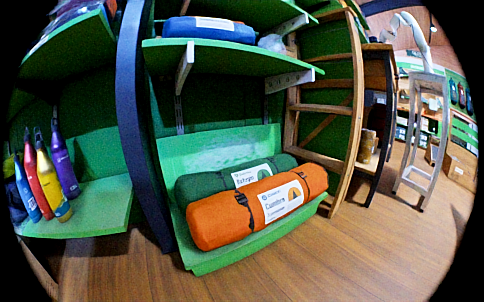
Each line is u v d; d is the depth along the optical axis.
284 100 0.774
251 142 0.700
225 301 0.280
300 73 0.473
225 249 0.353
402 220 0.393
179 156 0.545
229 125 0.650
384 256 0.282
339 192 0.534
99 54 0.219
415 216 0.359
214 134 0.605
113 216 0.233
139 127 0.319
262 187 0.407
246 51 0.306
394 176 0.813
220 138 0.620
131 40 0.228
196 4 0.304
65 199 0.174
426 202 0.326
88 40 0.130
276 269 0.384
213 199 0.367
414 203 0.447
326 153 0.749
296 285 0.312
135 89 0.284
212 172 0.513
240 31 0.288
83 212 0.212
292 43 0.648
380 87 0.639
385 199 0.595
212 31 0.262
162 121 0.501
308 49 0.662
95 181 0.374
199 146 0.580
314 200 0.538
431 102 1.003
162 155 0.511
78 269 0.189
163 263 0.389
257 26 0.498
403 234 0.317
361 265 0.301
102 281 0.216
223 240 0.312
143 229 0.535
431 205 0.331
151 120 0.478
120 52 0.225
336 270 0.324
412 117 0.434
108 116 0.383
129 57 0.245
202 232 0.295
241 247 0.364
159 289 0.284
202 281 0.344
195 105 0.550
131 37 0.224
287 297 0.278
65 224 0.147
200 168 0.593
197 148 0.577
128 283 0.264
